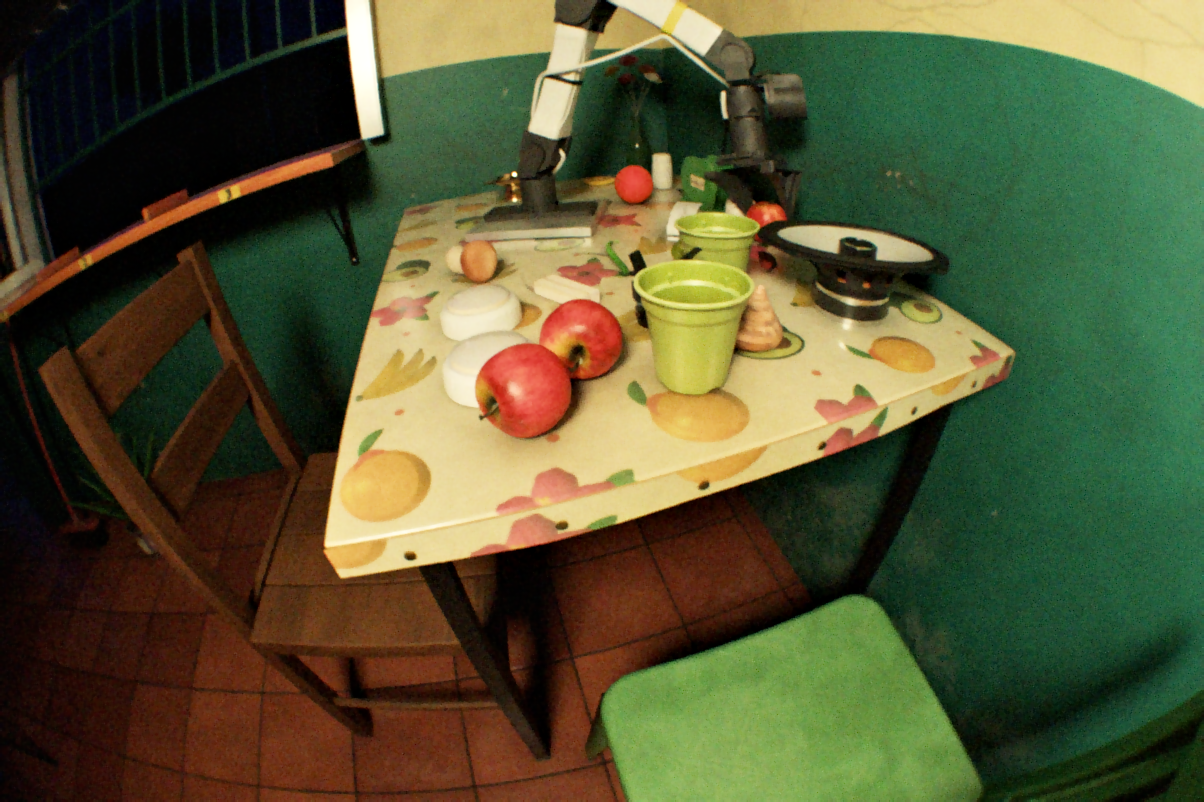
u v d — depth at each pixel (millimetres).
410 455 357
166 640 860
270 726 732
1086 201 267
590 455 345
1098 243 267
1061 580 342
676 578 1082
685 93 1088
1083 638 285
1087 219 273
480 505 311
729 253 484
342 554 289
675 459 335
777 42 692
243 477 1450
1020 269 387
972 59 345
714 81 942
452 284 644
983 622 474
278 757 671
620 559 1145
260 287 1177
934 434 503
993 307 443
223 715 724
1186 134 103
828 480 878
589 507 321
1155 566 196
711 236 470
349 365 1377
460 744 760
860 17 487
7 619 650
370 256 1235
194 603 986
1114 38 140
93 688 636
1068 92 236
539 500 313
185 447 500
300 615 544
